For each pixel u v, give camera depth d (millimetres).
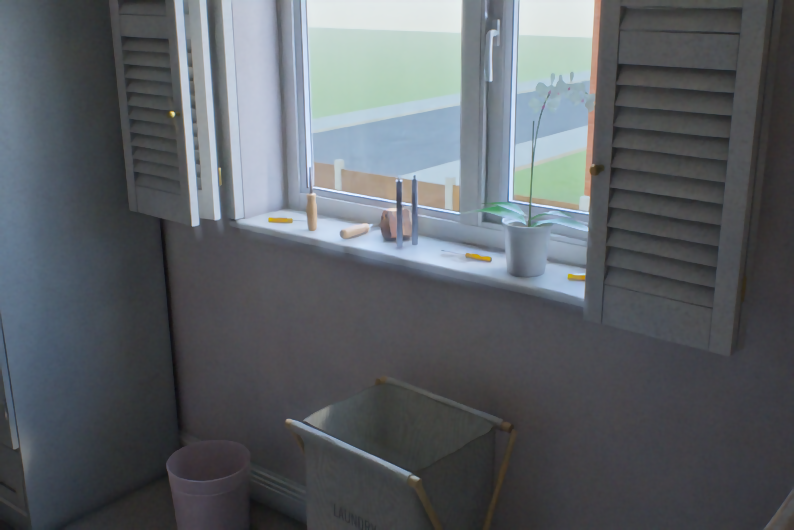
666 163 1701
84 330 2819
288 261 2668
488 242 2432
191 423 3173
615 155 1766
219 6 2543
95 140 2730
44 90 2574
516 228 2152
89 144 2716
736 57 1565
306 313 2674
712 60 1593
